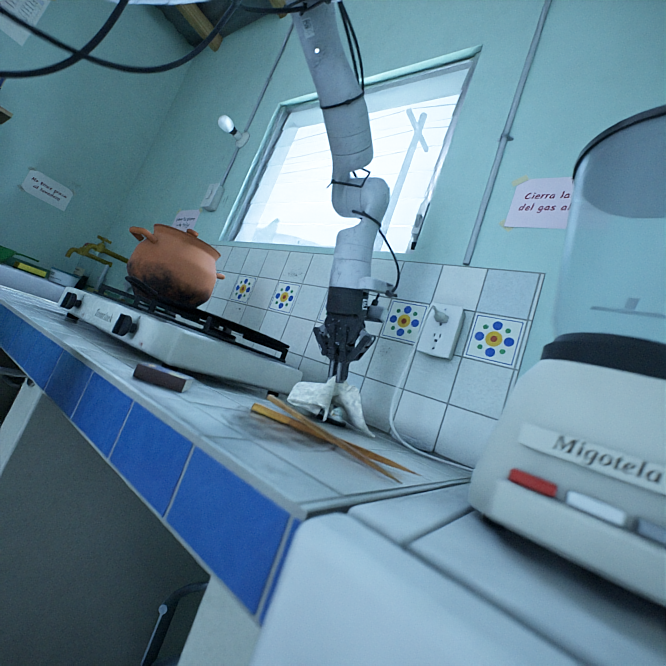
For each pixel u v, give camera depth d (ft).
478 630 0.399
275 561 0.660
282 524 0.673
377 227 2.050
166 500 0.865
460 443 2.338
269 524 0.688
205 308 4.407
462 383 2.459
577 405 0.829
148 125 7.367
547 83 2.896
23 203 6.084
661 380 0.801
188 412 1.081
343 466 1.103
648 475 0.700
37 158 6.121
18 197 6.023
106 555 2.256
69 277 5.218
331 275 2.055
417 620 0.410
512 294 2.473
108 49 6.624
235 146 5.376
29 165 6.059
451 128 3.365
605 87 2.627
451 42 3.648
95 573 2.223
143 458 0.968
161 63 7.351
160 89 7.422
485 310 2.539
